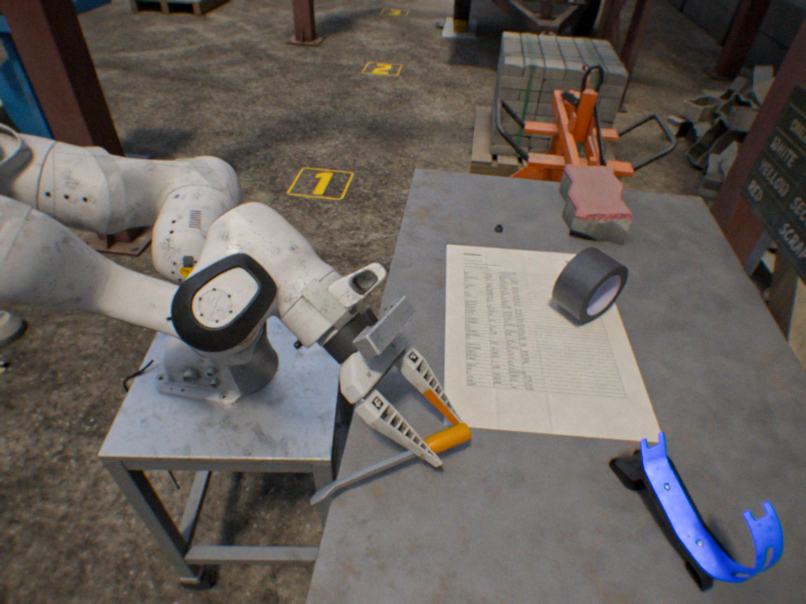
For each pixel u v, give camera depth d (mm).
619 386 743
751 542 576
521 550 562
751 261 948
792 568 555
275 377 951
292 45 4678
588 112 1965
